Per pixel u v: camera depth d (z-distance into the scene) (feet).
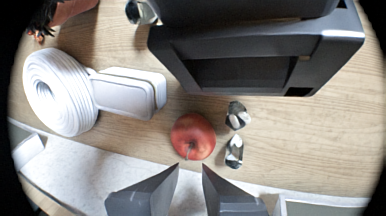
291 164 0.824
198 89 0.268
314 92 0.223
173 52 0.169
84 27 0.789
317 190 0.856
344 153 0.712
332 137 0.696
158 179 0.398
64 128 0.936
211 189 0.390
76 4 0.562
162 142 1.011
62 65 0.781
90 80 0.720
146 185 0.358
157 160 1.107
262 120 0.758
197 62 0.226
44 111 0.947
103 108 0.775
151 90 0.676
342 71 0.568
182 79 0.235
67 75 0.783
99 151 1.234
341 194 0.823
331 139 0.702
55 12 0.514
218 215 0.318
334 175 0.781
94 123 1.021
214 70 0.227
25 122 1.528
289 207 0.662
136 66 0.812
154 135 1.002
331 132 0.687
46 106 0.960
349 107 0.617
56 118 0.938
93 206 0.841
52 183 0.951
